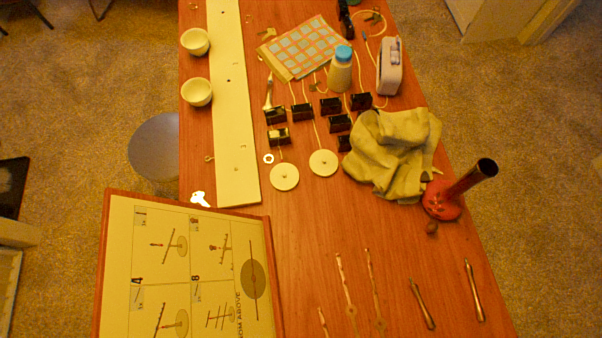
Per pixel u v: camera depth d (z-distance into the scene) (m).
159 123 1.210
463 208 0.598
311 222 0.626
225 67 0.766
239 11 0.857
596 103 1.758
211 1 0.862
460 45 1.940
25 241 1.381
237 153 0.670
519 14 1.787
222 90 0.738
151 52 1.935
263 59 0.790
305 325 0.551
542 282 1.374
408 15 2.049
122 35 1.996
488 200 1.530
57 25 2.039
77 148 1.665
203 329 0.419
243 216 0.572
